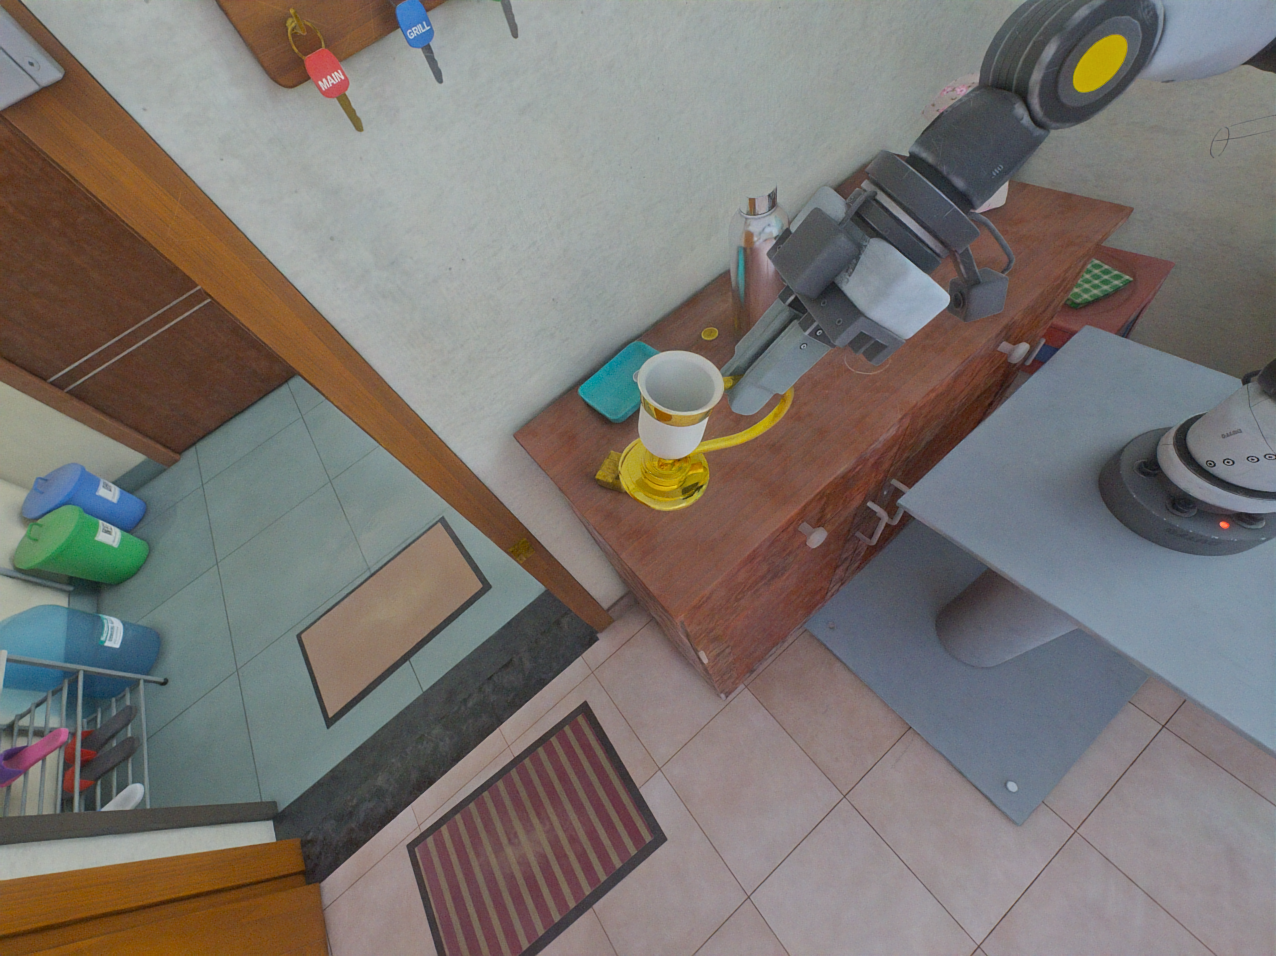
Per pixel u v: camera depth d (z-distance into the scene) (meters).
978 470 0.672
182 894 1.015
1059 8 0.198
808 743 1.151
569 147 0.526
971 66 0.865
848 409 0.589
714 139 0.632
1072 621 0.560
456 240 0.514
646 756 1.225
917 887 0.978
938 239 0.245
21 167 1.661
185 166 0.364
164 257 0.414
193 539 2.115
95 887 0.906
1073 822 0.969
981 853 0.980
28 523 2.058
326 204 0.429
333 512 1.977
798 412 0.605
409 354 0.558
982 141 0.221
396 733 1.424
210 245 0.395
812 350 0.305
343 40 0.363
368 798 1.342
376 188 0.444
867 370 0.611
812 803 1.091
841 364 0.627
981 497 0.652
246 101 0.362
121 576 2.059
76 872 0.898
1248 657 0.500
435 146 0.451
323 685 1.560
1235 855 0.893
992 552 0.613
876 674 1.177
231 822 1.281
